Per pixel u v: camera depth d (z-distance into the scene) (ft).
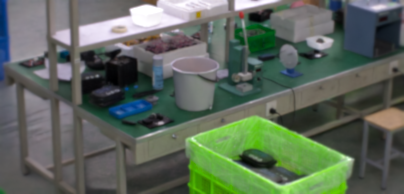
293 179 14.412
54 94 17.030
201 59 16.754
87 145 20.560
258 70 17.460
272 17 20.516
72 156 19.989
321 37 20.258
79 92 16.438
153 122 15.726
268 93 17.248
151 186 18.713
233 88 17.335
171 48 18.034
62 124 21.666
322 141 21.050
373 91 24.223
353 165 19.857
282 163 16.561
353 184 18.981
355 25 19.457
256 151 15.297
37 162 19.655
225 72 18.241
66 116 22.139
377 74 19.287
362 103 23.378
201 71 16.818
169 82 17.698
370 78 19.154
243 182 14.181
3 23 23.889
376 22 19.002
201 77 15.946
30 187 18.530
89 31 16.953
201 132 16.122
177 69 16.650
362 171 19.144
